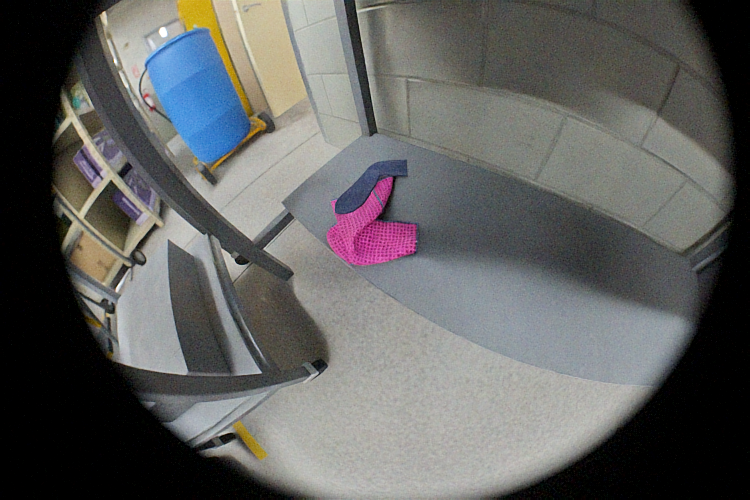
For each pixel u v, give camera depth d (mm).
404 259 313
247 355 174
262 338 339
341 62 565
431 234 343
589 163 295
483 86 369
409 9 337
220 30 1027
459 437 140
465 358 299
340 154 555
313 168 870
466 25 300
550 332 170
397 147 549
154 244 534
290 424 158
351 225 333
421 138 588
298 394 233
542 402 149
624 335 96
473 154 505
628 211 254
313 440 133
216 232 271
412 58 424
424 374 284
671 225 146
